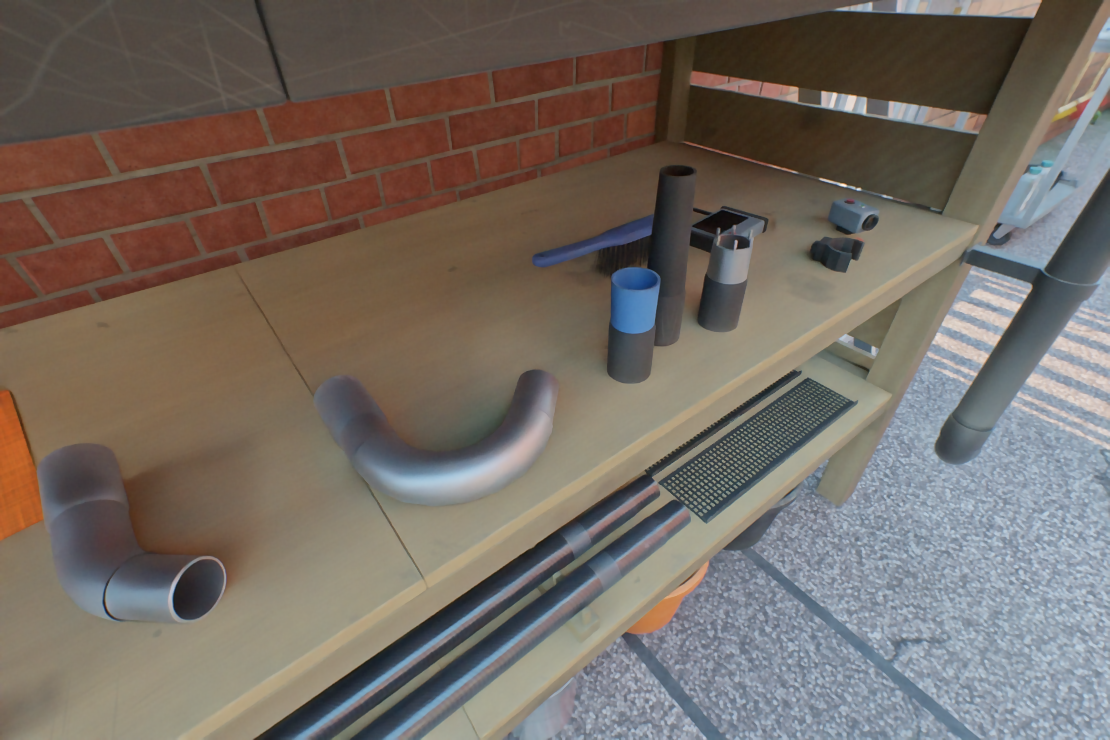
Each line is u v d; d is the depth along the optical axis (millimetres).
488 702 732
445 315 771
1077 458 1563
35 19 130
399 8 174
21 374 693
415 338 727
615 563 803
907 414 1723
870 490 1494
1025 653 1156
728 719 1071
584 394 625
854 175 1141
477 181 1190
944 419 1701
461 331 737
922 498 1469
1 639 424
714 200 1074
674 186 569
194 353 717
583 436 571
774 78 1195
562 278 845
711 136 1383
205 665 401
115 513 464
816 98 1230
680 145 1368
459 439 574
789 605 1246
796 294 782
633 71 1300
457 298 807
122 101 145
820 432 1099
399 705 666
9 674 404
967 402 1053
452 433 581
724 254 650
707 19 255
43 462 486
